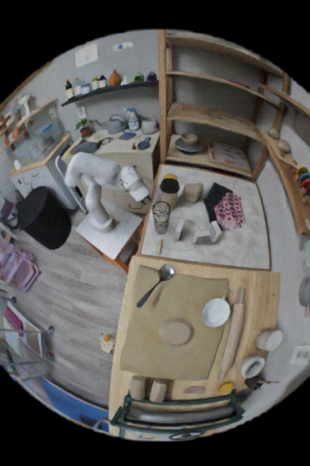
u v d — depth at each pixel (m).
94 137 1.041
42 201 1.123
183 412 0.250
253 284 0.551
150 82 0.561
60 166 1.200
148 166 1.048
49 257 1.505
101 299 1.334
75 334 1.152
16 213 1.587
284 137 0.470
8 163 1.255
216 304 0.515
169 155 0.965
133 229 0.941
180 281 0.572
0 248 0.777
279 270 0.587
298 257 0.446
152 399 0.303
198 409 0.253
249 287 0.547
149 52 0.353
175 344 0.450
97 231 0.940
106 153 0.948
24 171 0.994
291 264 0.493
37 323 1.134
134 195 0.631
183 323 0.485
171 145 1.022
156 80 0.590
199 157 0.959
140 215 1.705
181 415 0.209
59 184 1.271
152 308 0.531
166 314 0.521
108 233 0.927
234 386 0.329
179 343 0.450
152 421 0.172
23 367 0.621
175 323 0.485
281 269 0.570
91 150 0.927
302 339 0.225
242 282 0.559
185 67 0.489
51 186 1.273
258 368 0.317
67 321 1.207
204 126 0.997
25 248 1.552
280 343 0.357
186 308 0.528
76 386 0.792
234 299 0.532
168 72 0.379
